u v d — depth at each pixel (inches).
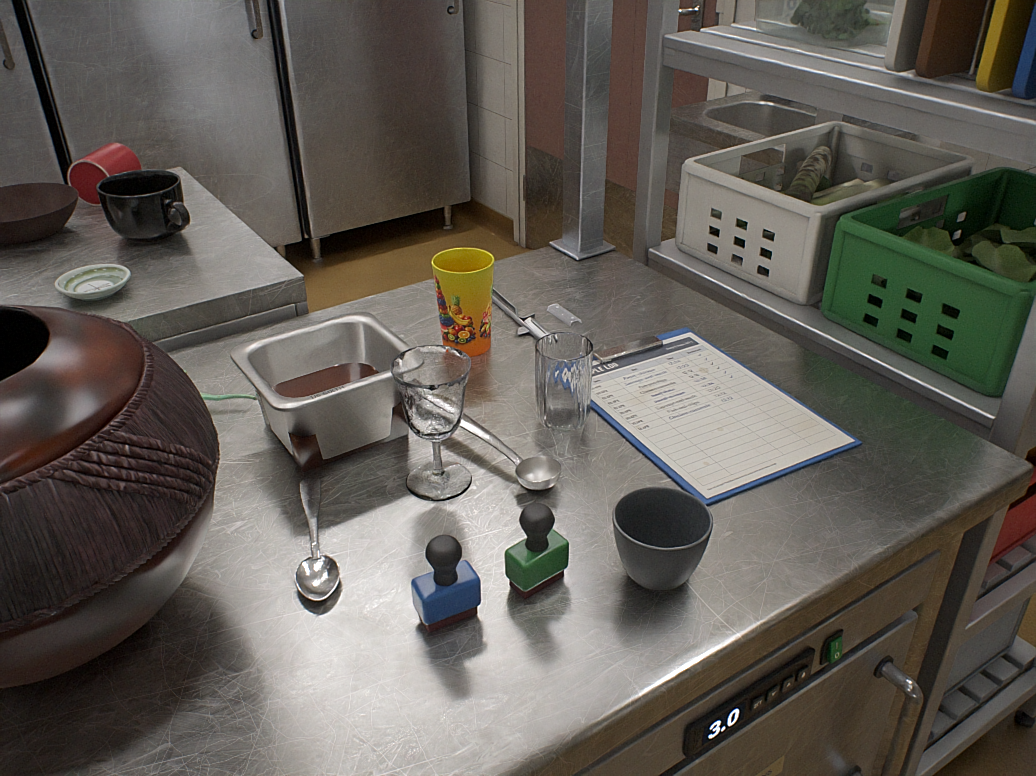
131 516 25.73
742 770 37.87
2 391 24.82
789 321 51.97
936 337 46.09
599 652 30.70
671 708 30.33
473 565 34.34
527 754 27.39
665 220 114.11
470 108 145.19
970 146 40.11
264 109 121.66
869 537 35.45
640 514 34.16
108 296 49.65
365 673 30.06
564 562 33.12
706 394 43.97
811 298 52.88
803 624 33.23
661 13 52.85
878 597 37.92
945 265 44.29
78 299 49.51
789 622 32.50
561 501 37.51
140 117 113.56
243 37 116.22
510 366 46.83
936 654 50.25
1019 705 63.68
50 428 24.80
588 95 53.36
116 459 25.43
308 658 30.63
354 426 39.59
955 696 62.26
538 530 31.51
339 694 29.35
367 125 130.88
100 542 25.05
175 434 27.57
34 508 23.99
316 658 30.62
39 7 102.78
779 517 36.51
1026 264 47.67
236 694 29.41
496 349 48.36
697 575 33.76
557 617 32.06
